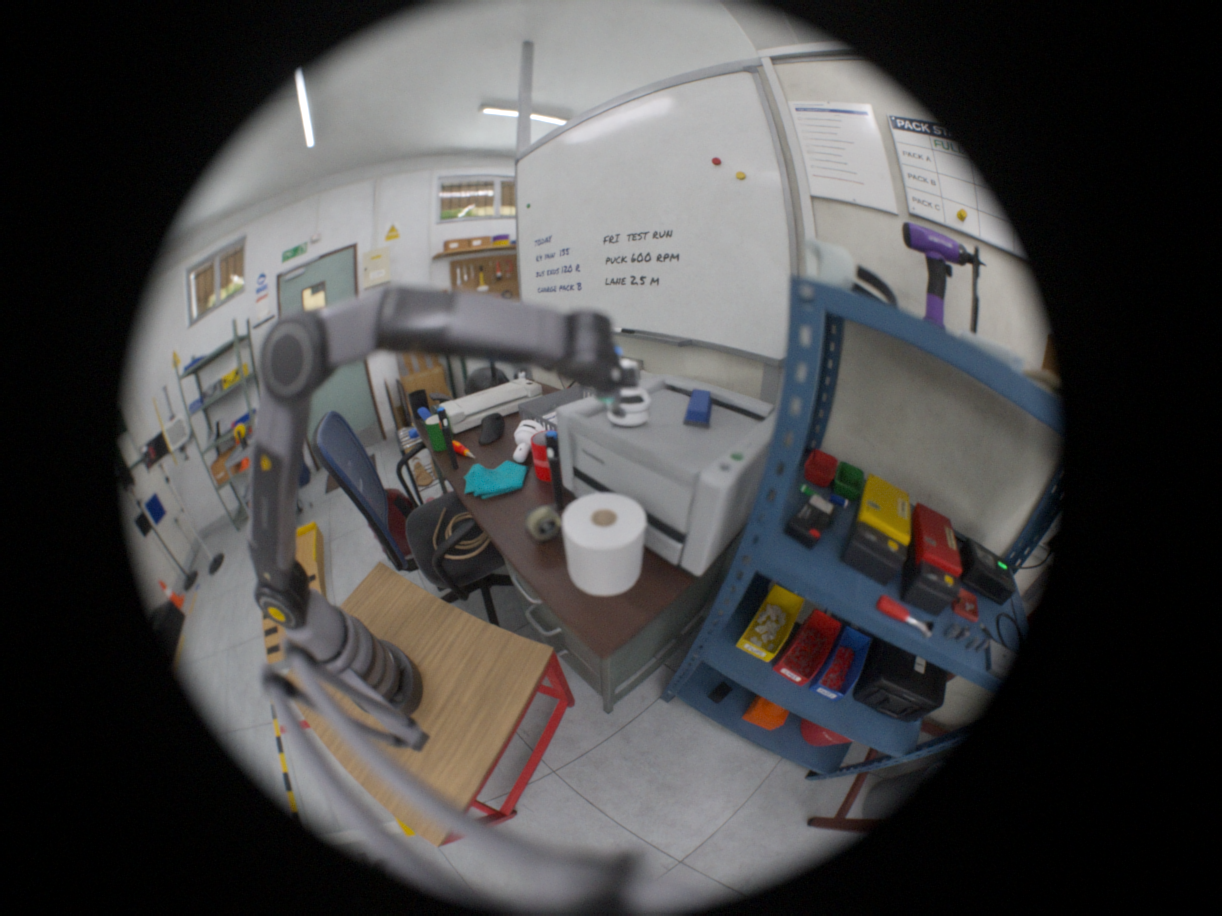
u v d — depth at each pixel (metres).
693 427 0.549
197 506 0.858
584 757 0.594
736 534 0.508
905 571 0.236
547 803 0.405
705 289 0.654
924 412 0.317
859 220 0.275
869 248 0.293
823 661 0.370
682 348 0.796
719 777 0.436
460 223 2.333
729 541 0.489
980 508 0.182
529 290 1.214
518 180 0.970
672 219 0.620
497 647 0.531
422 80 0.463
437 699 0.391
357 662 0.283
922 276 0.213
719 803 0.330
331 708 0.067
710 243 0.582
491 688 0.439
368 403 2.458
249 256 0.805
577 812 0.374
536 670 0.487
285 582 0.197
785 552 0.362
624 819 0.339
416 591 0.640
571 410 0.584
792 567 0.336
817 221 0.359
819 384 0.519
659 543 0.490
